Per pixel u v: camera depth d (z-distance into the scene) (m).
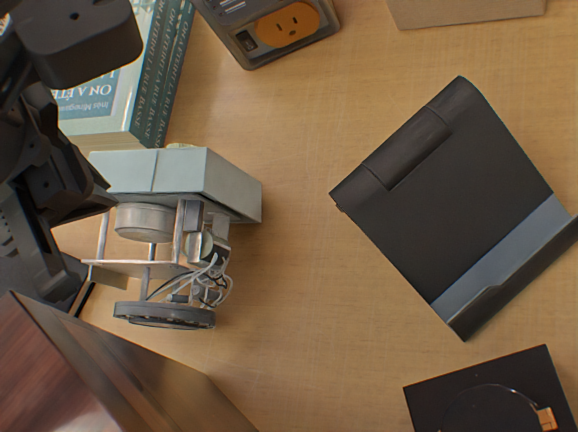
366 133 0.560
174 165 0.497
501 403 0.392
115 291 0.586
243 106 0.608
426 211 0.455
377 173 0.442
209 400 0.475
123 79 0.589
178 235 0.503
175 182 0.493
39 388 0.338
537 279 0.479
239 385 0.523
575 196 0.490
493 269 0.479
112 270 0.545
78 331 0.390
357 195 0.443
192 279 0.503
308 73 0.598
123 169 0.509
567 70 0.523
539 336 0.466
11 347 0.352
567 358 0.456
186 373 0.491
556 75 0.525
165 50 0.622
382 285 0.513
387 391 0.486
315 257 0.538
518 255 0.481
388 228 0.452
